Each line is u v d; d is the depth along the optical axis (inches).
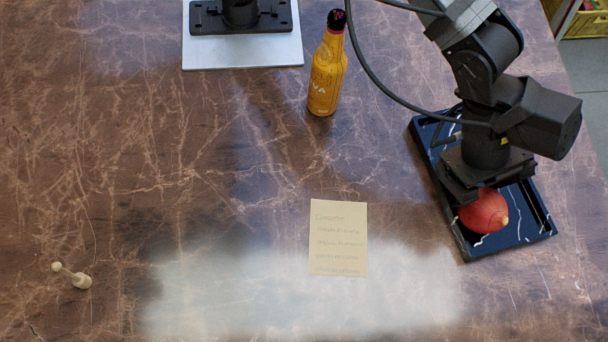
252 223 29.91
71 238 28.93
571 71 76.80
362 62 20.31
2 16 35.04
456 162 25.89
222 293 28.15
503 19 20.81
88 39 34.65
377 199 31.00
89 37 34.72
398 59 35.44
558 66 36.00
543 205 30.09
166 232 29.39
